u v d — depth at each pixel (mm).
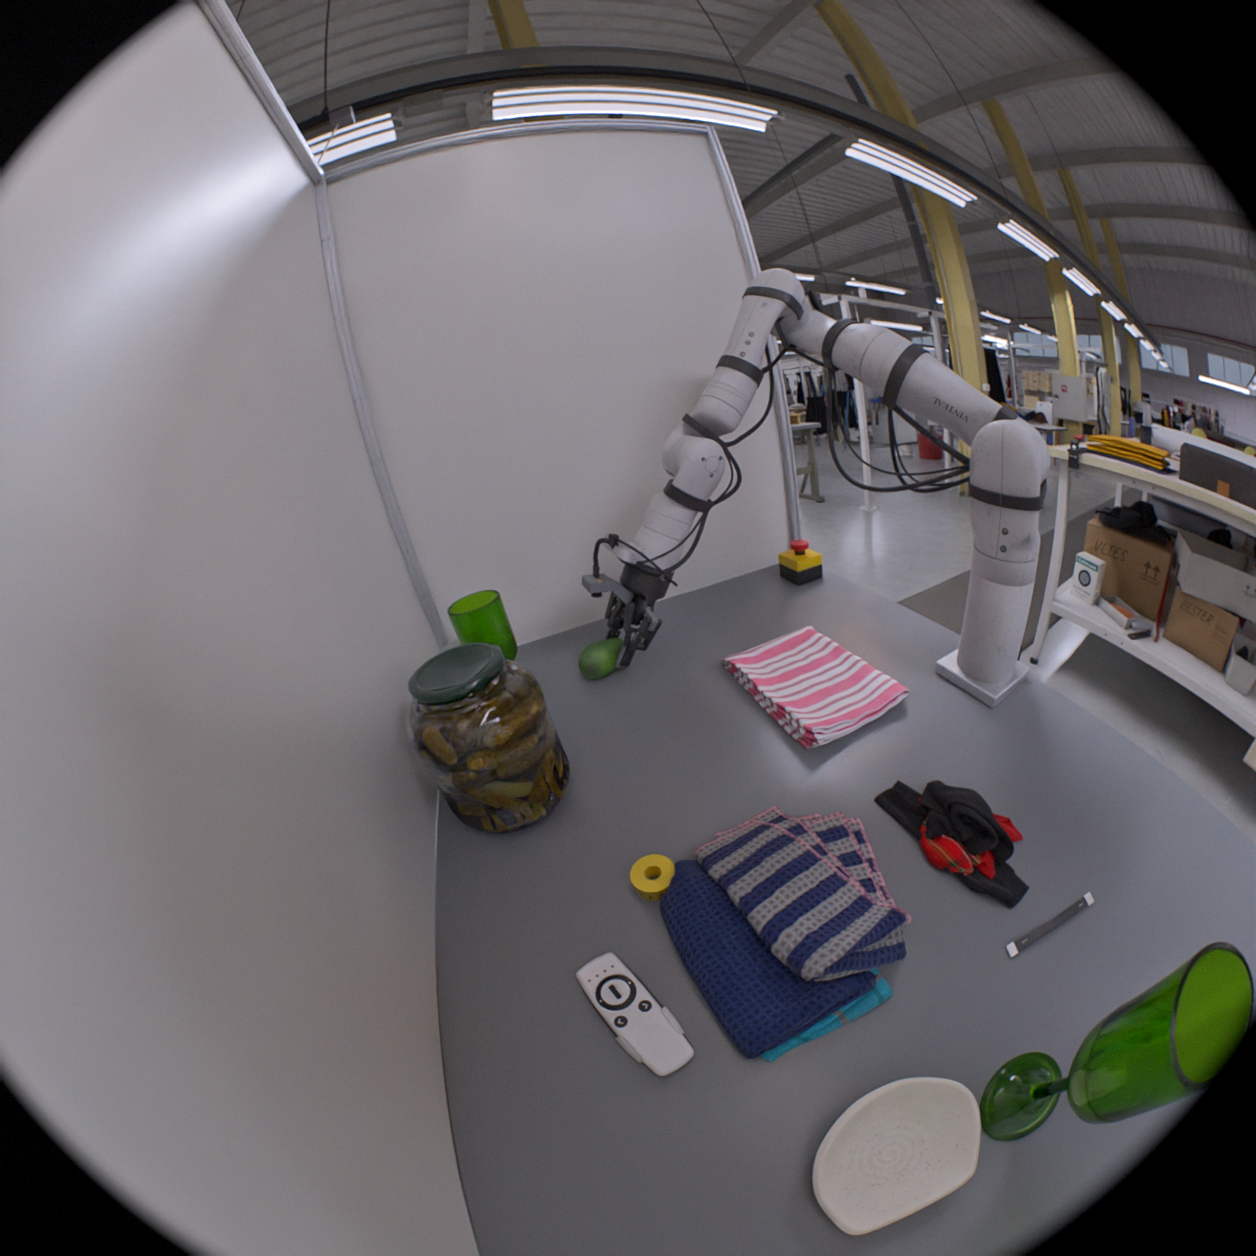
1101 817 218
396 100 909
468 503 745
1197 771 435
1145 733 705
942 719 432
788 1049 189
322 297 471
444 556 770
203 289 178
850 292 15016
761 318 505
